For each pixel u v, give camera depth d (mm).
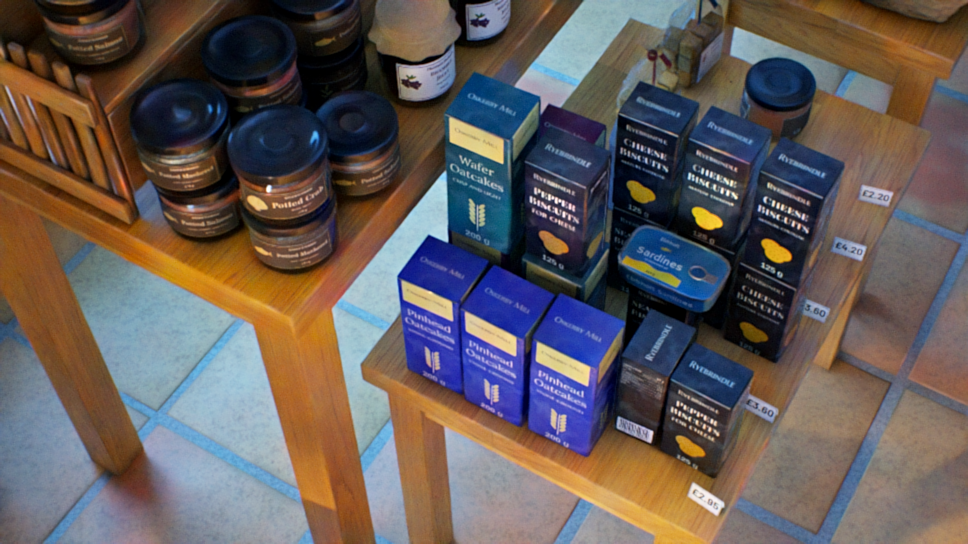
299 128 1118
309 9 1206
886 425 1925
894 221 2150
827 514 1842
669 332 1291
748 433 1381
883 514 1839
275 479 1891
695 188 1305
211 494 1877
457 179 1264
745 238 1363
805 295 1380
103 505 1869
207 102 1138
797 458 1893
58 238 2161
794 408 1943
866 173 1592
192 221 1185
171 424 1949
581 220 1224
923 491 1859
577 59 2388
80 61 1137
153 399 1973
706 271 1309
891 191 1575
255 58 1170
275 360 1291
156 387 1986
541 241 1286
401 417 1528
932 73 1620
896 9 1637
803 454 1897
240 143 1109
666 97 1290
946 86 2332
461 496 1867
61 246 2151
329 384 1340
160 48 1167
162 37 1175
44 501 1874
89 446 1863
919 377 1971
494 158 1209
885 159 1605
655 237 1336
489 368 1330
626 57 1719
